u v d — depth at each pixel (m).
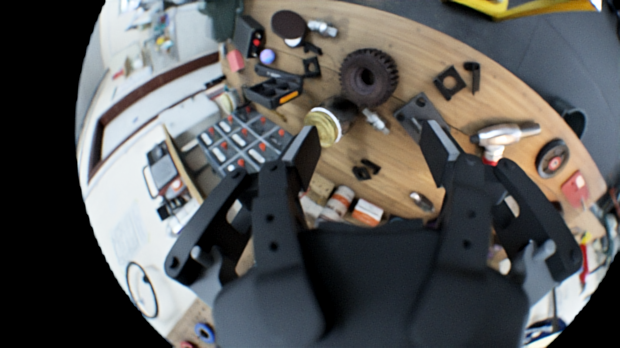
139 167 0.287
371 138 0.373
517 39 0.638
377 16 0.236
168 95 0.777
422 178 0.367
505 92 0.203
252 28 0.310
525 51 0.642
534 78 0.680
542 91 0.678
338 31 0.277
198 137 0.378
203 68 1.203
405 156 0.357
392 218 0.476
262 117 0.490
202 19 0.998
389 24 0.236
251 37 0.325
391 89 0.263
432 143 0.083
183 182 0.293
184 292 0.128
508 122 0.220
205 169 0.469
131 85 0.507
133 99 0.511
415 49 0.241
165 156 0.307
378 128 0.316
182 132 0.462
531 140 0.207
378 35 0.253
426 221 0.438
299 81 0.363
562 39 0.422
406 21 0.223
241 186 0.056
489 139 0.224
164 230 0.227
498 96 0.212
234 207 0.424
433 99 0.269
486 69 0.203
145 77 0.652
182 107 0.545
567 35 0.378
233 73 0.503
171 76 0.881
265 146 0.414
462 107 0.252
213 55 1.264
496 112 0.225
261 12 0.318
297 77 0.360
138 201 0.205
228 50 0.454
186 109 0.550
